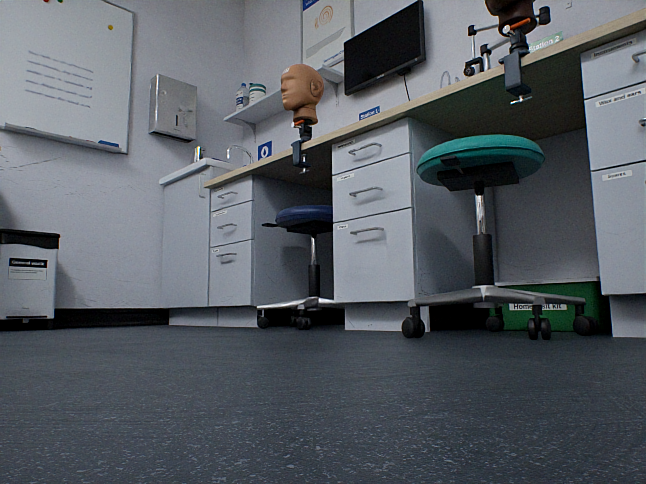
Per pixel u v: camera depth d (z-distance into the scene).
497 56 2.105
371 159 1.783
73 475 0.210
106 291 2.779
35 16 2.672
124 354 0.836
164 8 3.228
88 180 2.779
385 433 0.276
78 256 2.699
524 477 0.201
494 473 0.206
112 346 1.048
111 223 2.840
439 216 1.737
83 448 0.252
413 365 0.620
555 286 1.519
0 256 2.191
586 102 1.251
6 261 2.204
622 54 1.199
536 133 1.856
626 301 1.199
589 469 0.210
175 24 3.270
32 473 0.213
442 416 0.319
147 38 3.122
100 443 0.261
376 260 1.723
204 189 2.678
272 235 2.394
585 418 0.309
